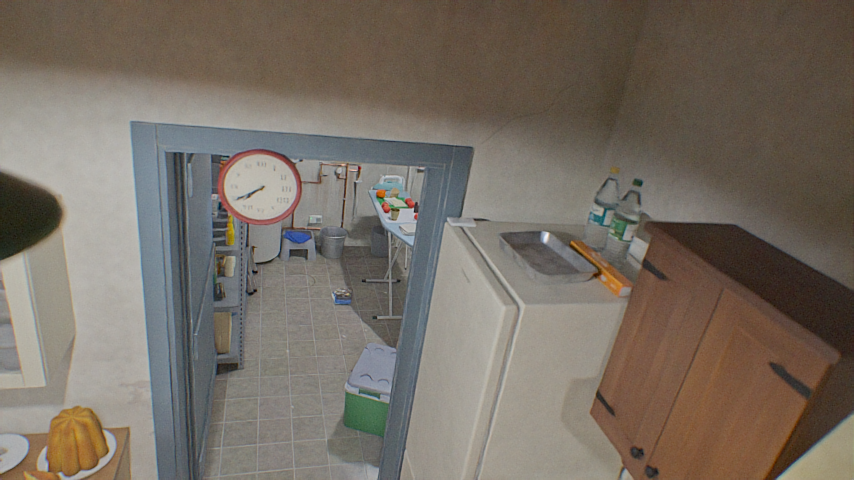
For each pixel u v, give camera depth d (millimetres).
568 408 1808
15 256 594
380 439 3450
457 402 1882
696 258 1331
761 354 1183
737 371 1235
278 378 3818
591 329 1674
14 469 1953
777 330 1141
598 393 1732
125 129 1719
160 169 1799
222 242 3520
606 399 1695
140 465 2304
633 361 1584
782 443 1124
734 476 1234
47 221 650
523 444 1829
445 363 2013
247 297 4519
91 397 2102
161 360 2092
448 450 1959
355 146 1918
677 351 1412
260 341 4162
